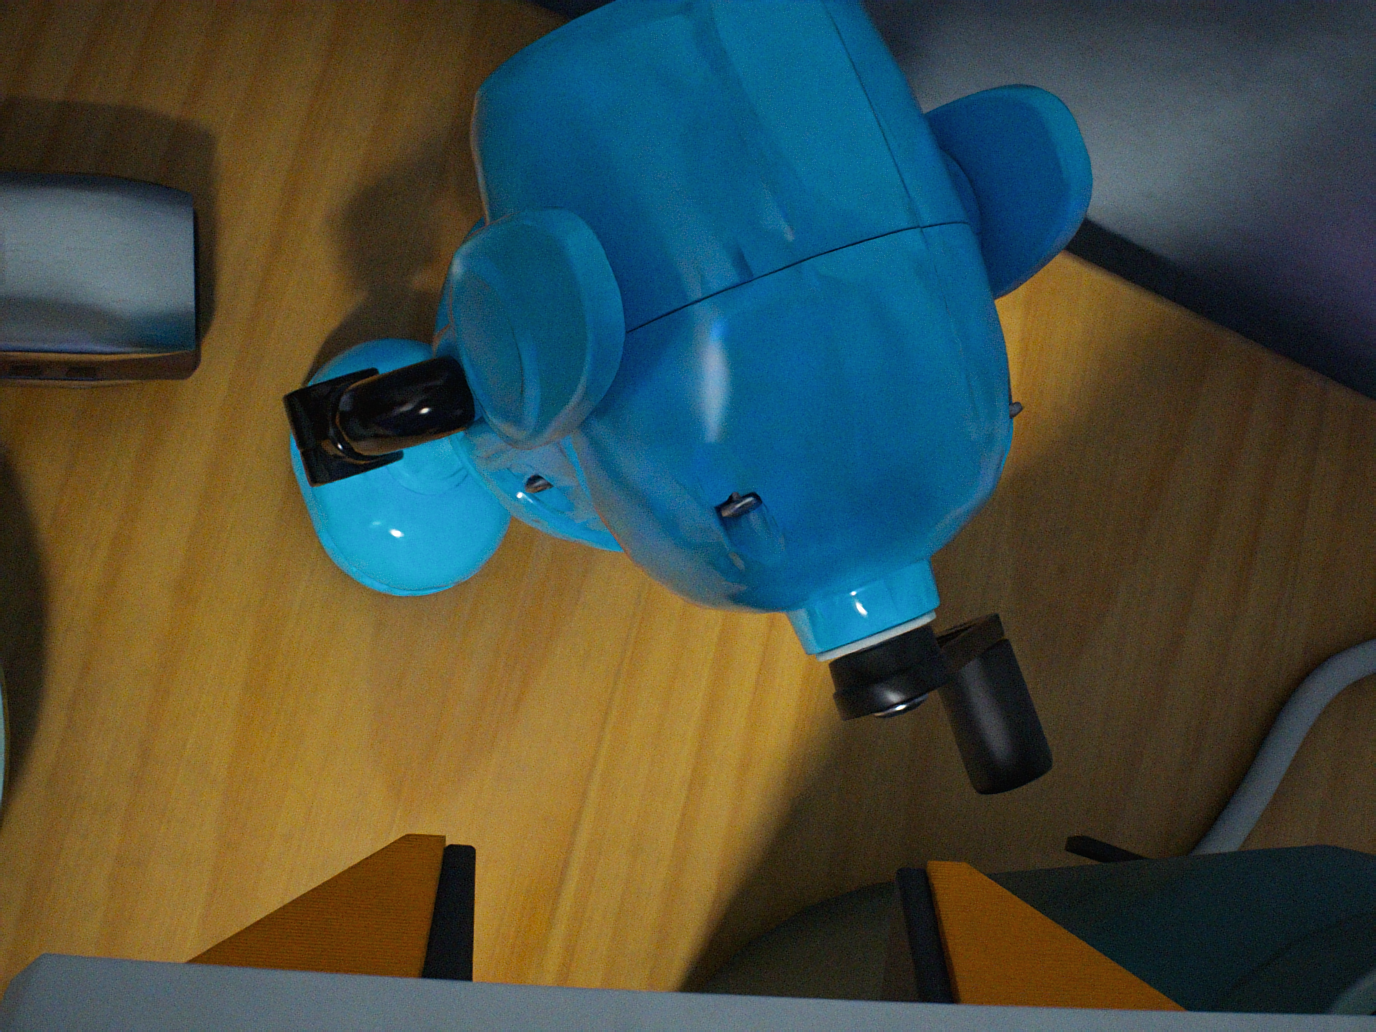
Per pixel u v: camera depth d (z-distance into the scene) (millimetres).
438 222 332
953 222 240
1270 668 383
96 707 297
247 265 318
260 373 316
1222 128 370
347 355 308
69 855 291
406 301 327
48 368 290
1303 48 341
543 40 235
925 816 348
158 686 301
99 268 287
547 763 323
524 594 326
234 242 318
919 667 245
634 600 334
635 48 229
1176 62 355
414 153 332
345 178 327
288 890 303
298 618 311
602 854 324
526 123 235
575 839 322
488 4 342
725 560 235
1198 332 390
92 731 296
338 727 311
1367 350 434
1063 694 363
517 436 238
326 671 311
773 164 226
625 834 326
